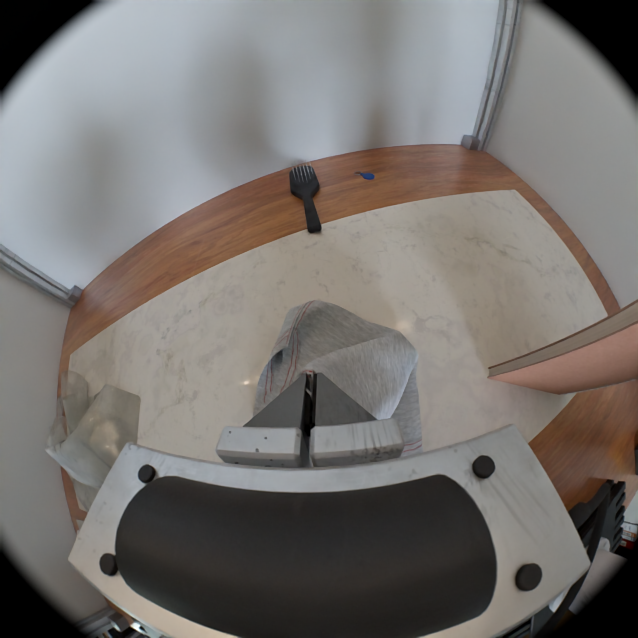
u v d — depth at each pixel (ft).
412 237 0.882
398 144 1.267
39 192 0.443
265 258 0.951
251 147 1.061
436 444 0.561
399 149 1.254
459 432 0.559
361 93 0.854
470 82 0.686
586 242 0.674
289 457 0.172
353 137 1.170
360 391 0.485
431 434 0.578
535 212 0.865
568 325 0.583
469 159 1.152
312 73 0.692
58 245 0.835
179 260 1.078
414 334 0.716
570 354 0.259
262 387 0.704
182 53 0.360
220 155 1.032
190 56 0.395
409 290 0.784
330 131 1.097
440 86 0.772
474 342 0.664
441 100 0.884
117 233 1.127
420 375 0.659
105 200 0.862
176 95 0.566
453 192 0.991
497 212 0.891
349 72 0.708
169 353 0.839
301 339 0.737
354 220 0.967
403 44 0.505
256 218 1.091
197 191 1.197
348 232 0.940
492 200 0.935
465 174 1.064
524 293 0.691
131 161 0.764
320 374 0.320
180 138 0.812
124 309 1.029
